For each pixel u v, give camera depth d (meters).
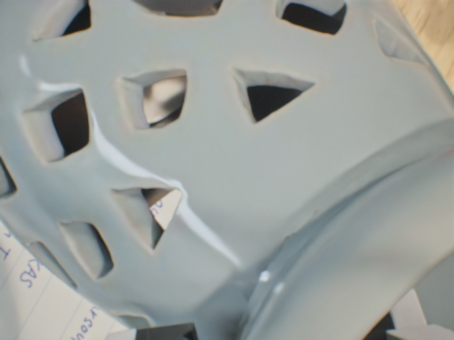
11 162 0.237
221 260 0.211
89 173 0.223
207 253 0.212
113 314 0.242
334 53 0.218
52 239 0.238
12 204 0.243
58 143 0.233
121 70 0.220
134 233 0.220
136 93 0.222
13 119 0.233
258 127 0.211
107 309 0.242
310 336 0.177
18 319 0.513
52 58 0.227
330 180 0.206
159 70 0.219
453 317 0.240
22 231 0.247
